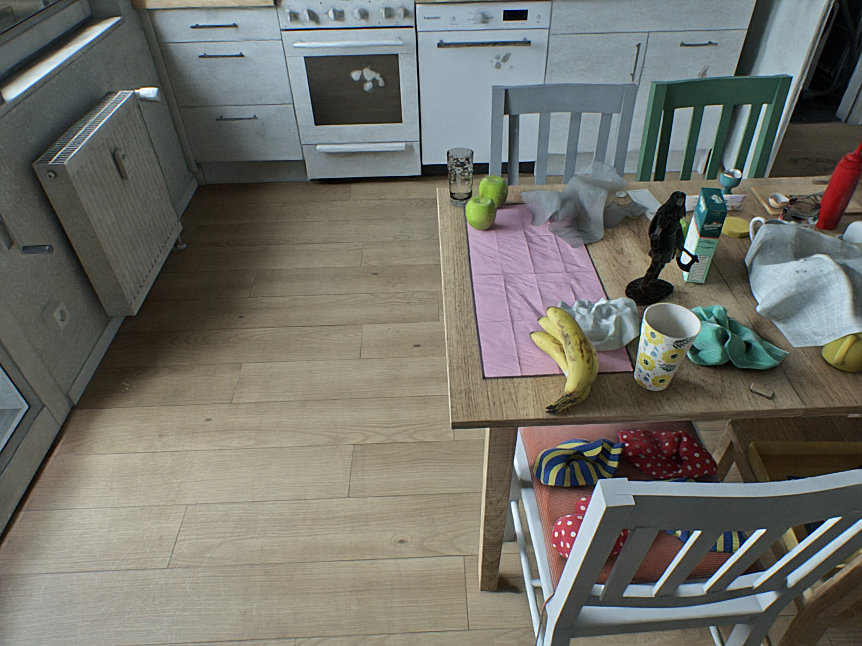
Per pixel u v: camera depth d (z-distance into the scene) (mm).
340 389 2074
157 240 2399
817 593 1046
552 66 2791
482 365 1094
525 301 1232
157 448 1895
